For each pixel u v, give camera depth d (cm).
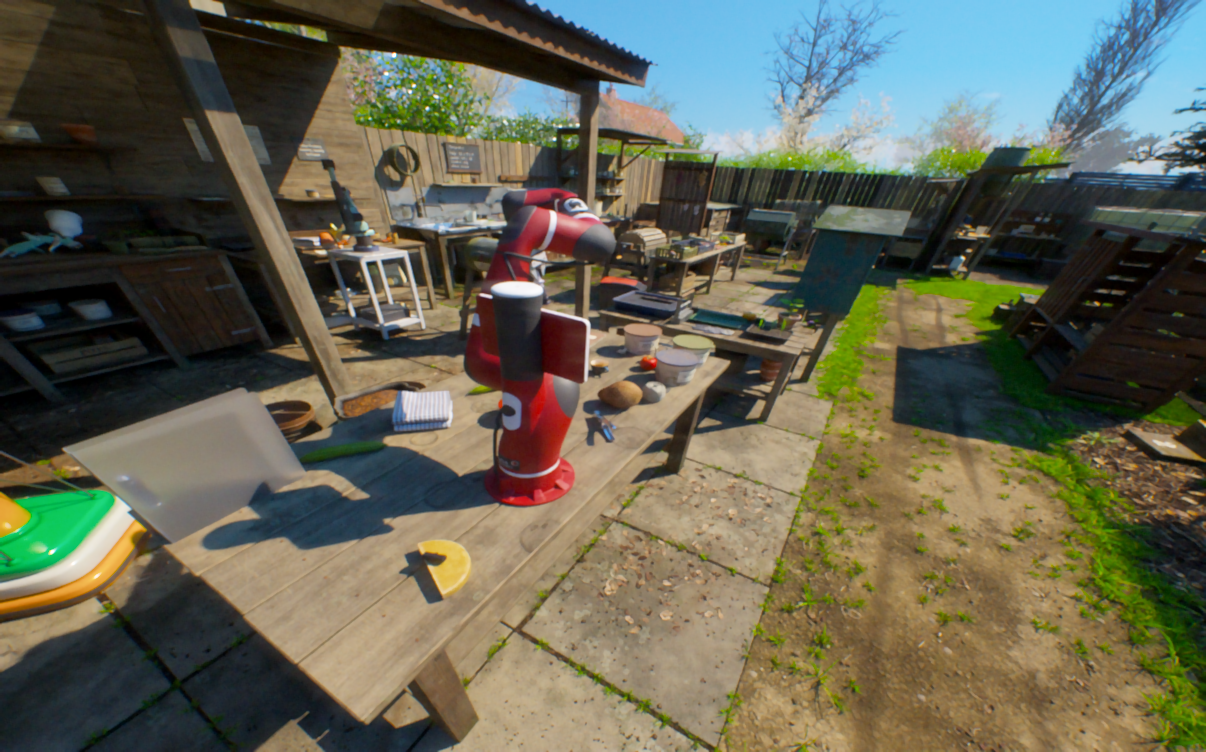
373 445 107.1
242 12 261.2
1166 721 120.0
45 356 233.8
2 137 222.0
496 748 106.3
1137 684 128.6
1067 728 117.2
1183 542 183.2
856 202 908.4
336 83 331.2
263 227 141.7
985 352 386.8
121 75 245.2
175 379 265.8
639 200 805.7
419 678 74.3
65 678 115.1
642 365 159.9
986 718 118.3
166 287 253.6
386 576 76.4
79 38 228.7
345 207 282.5
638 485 197.0
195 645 124.6
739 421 255.7
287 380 271.8
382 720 110.4
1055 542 180.0
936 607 148.9
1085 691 126.2
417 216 443.9
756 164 1131.0
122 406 235.3
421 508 91.7
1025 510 197.2
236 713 110.1
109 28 235.2
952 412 281.0
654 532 173.0
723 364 171.1
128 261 235.0
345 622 68.5
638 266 453.4
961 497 203.5
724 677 124.2
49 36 221.1
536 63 204.7
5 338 216.9
